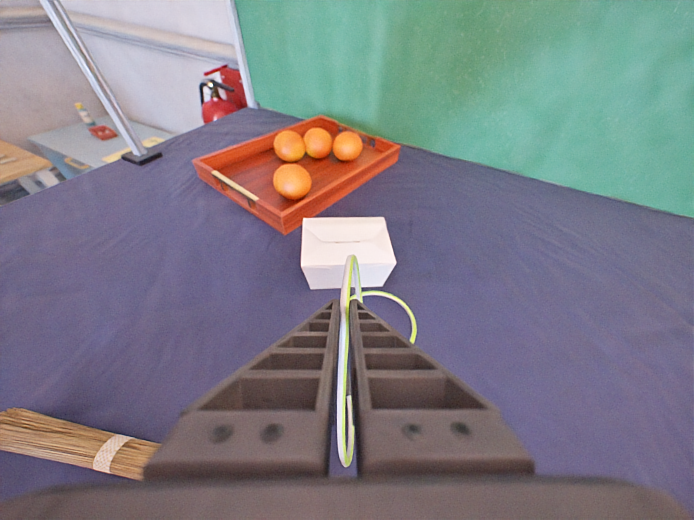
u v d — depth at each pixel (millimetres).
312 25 644
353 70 670
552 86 533
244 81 802
